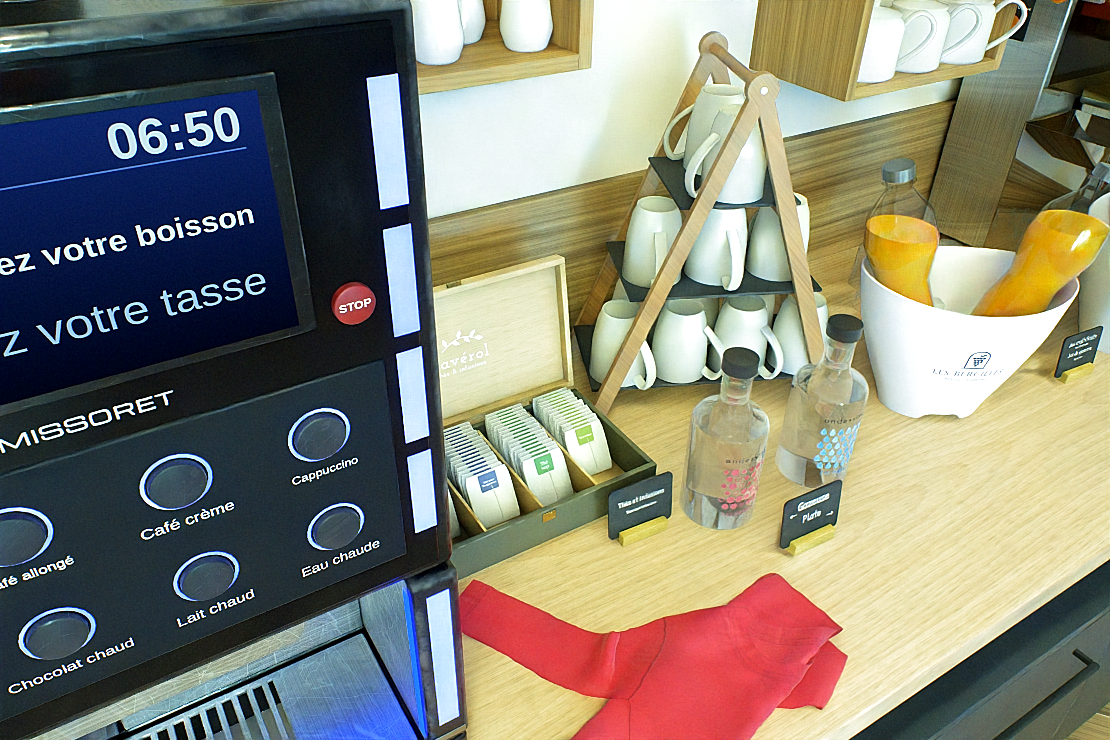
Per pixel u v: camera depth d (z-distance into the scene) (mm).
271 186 406
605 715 817
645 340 1175
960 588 973
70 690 490
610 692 841
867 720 858
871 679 871
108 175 366
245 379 453
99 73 347
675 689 834
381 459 529
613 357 1182
